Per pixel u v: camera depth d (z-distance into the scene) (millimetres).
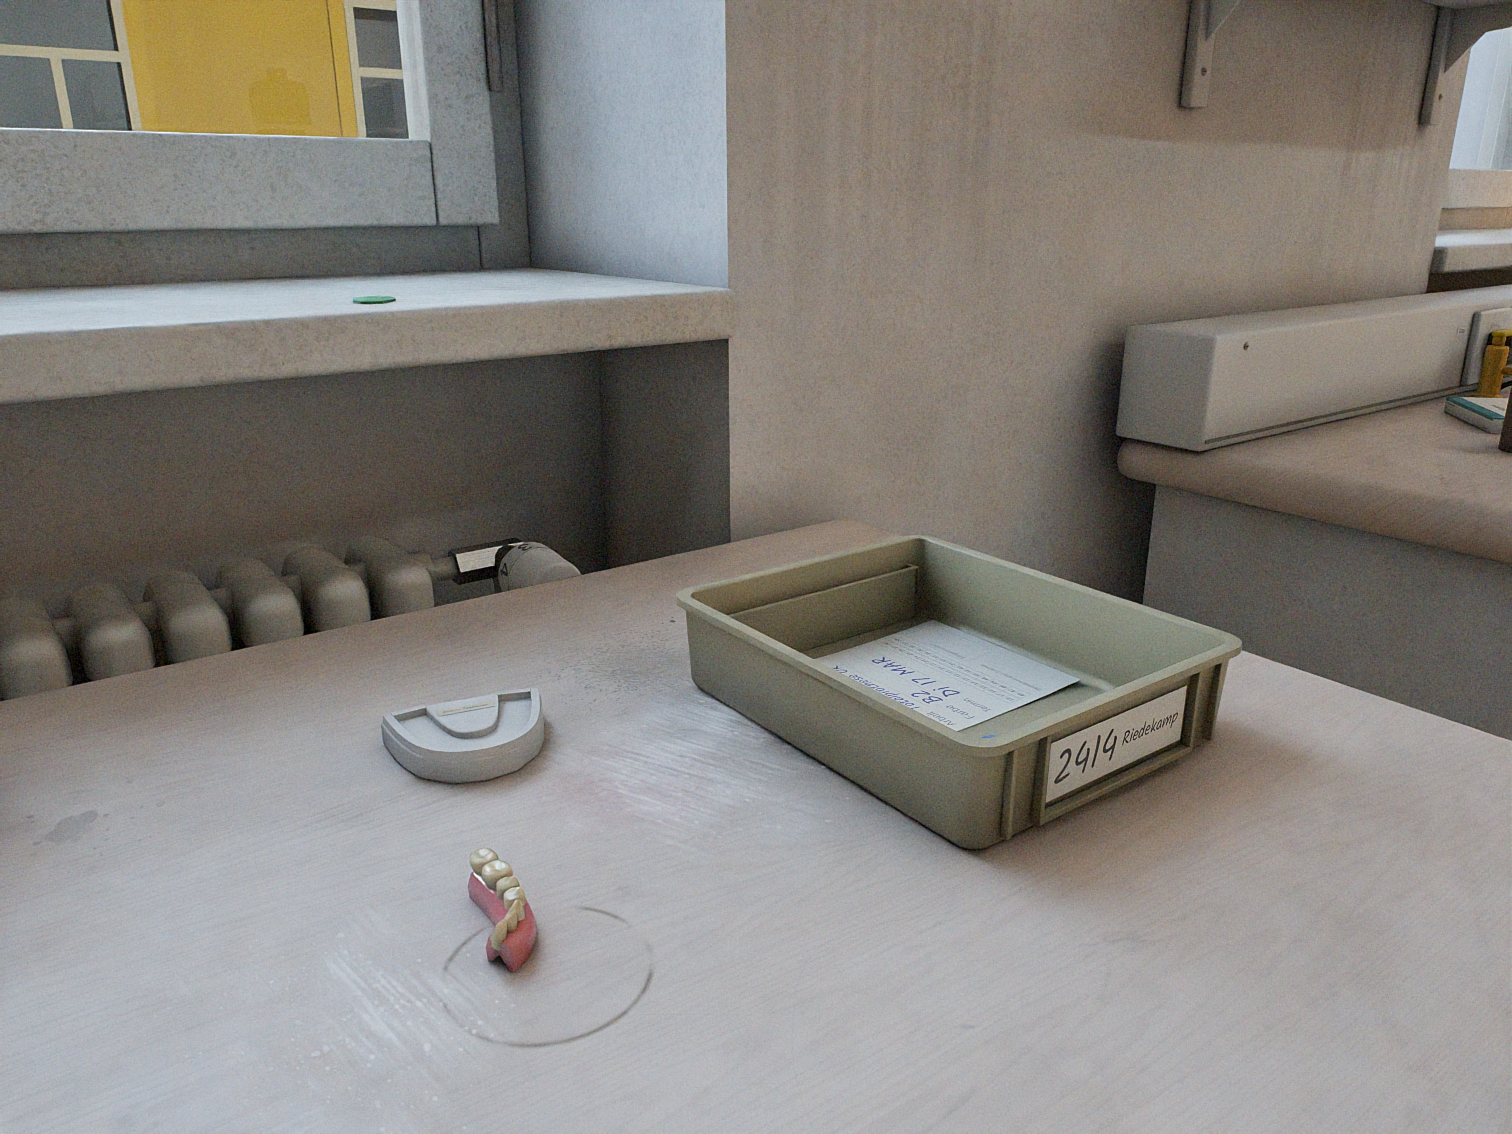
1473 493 858
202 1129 299
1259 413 1038
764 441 842
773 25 754
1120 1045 328
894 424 919
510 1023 338
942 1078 316
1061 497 1078
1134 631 538
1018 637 599
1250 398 1022
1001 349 973
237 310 630
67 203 788
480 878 392
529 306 686
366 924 384
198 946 373
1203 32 1005
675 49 783
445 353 661
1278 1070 318
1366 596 920
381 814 453
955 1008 343
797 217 807
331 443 846
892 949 370
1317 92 1161
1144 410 1035
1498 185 2121
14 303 678
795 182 798
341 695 561
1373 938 375
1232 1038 331
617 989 352
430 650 617
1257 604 1001
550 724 530
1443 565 867
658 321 742
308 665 598
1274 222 1175
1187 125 1047
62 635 679
